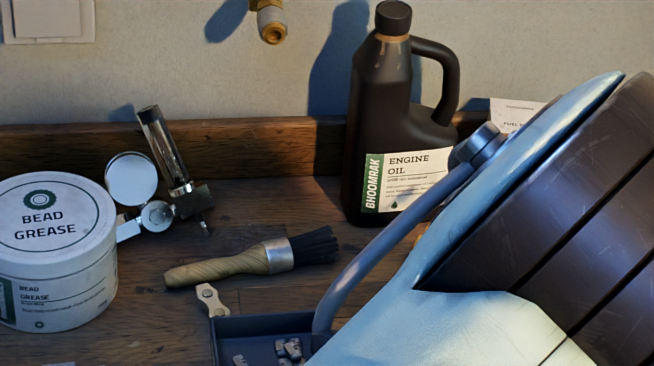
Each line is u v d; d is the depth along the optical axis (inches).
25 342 45.67
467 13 51.04
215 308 46.51
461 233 14.34
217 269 48.05
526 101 51.91
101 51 49.95
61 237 45.08
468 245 14.09
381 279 49.27
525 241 13.82
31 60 49.80
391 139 48.99
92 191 47.16
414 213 15.47
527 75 53.26
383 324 14.48
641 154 13.94
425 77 52.66
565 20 51.84
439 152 49.86
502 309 13.81
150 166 49.04
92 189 47.26
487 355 13.68
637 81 14.64
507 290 14.03
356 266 15.33
